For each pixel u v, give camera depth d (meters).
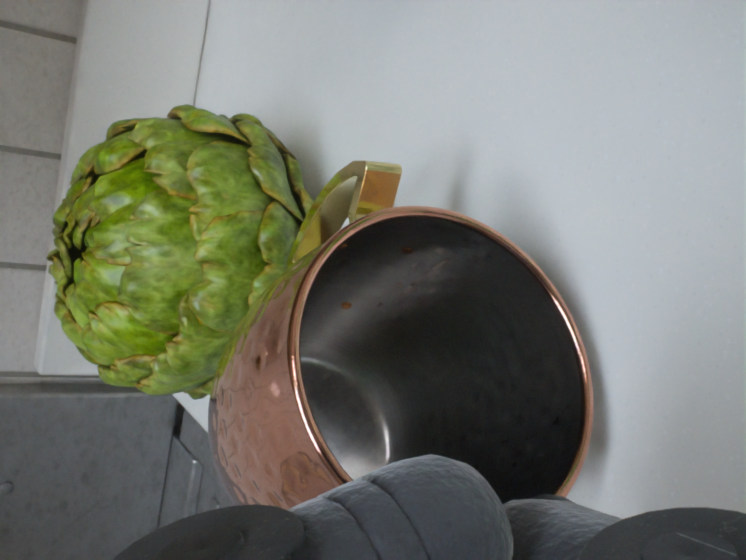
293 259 0.283
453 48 0.295
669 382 0.211
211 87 0.484
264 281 0.313
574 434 0.217
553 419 0.233
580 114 0.243
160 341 0.323
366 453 0.289
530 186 0.258
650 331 0.217
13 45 0.461
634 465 0.218
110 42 0.469
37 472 0.505
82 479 0.521
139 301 0.307
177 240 0.309
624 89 0.230
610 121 0.233
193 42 0.494
